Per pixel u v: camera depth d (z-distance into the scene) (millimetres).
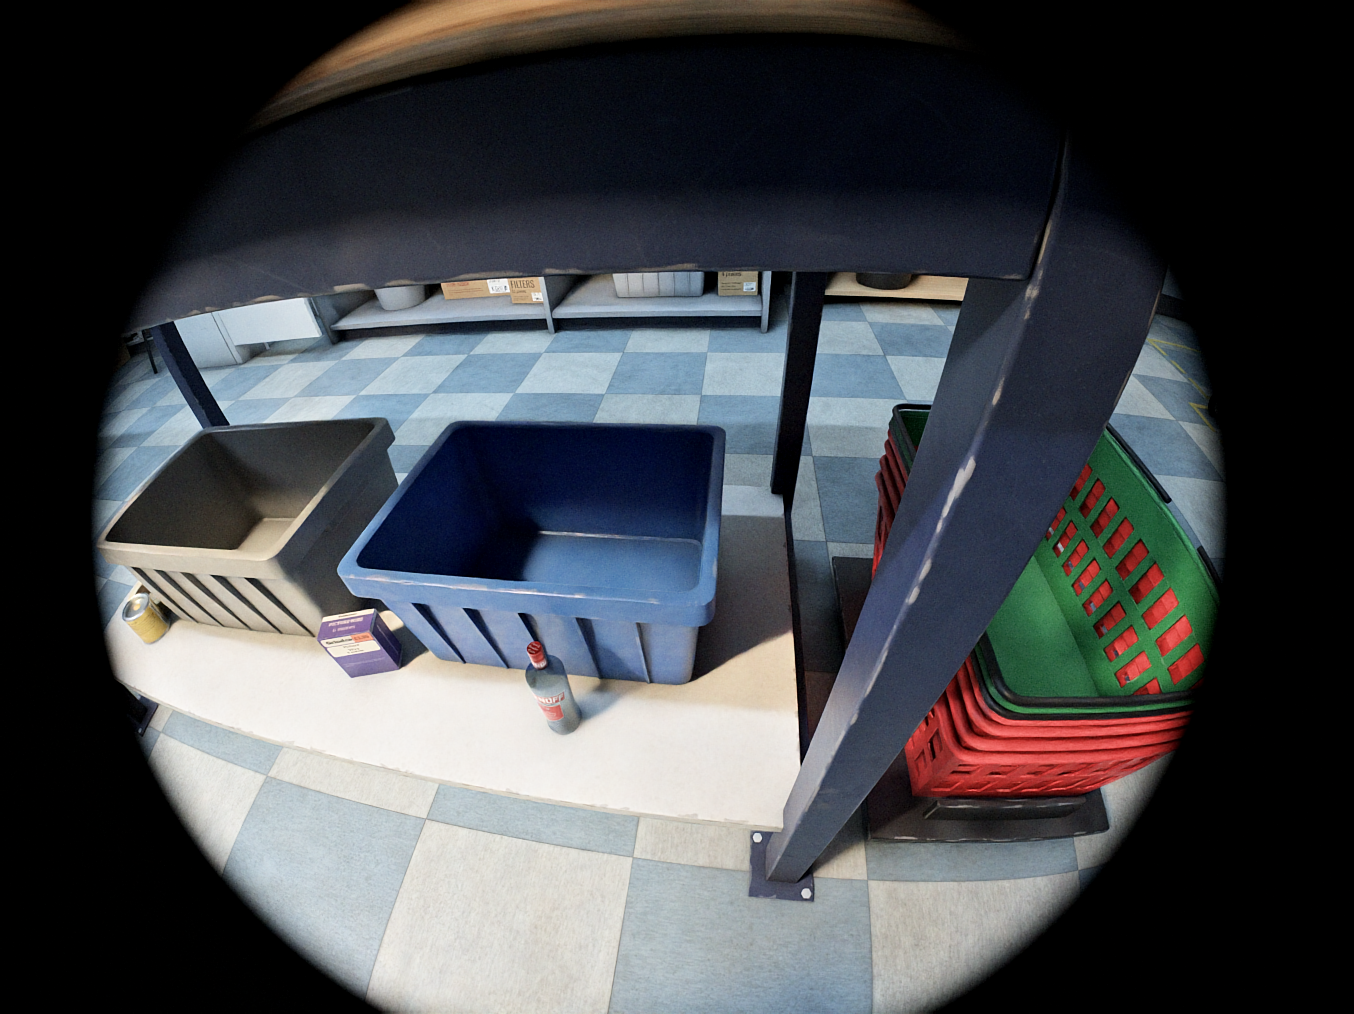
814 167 100
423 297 2104
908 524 193
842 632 841
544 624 523
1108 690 545
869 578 868
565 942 537
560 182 109
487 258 123
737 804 491
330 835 629
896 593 203
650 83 94
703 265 118
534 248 120
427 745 553
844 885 564
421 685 613
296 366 1916
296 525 554
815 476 1161
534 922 554
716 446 617
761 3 63
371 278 130
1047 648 619
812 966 501
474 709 586
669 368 1626
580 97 97
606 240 117
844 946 513
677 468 690
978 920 510
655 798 500
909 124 91
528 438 694
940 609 191
